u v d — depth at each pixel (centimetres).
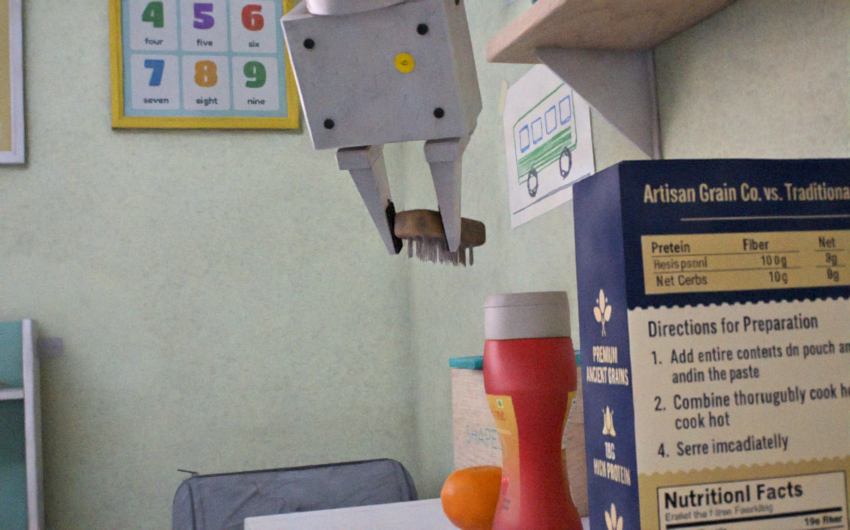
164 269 176.2
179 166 178.3
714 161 33.1
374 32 56.8
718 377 32.2
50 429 169.0
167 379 175.0
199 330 177.1
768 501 32.2
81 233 172.8
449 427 167.7
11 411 164.9
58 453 169.0
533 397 60.2
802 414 32.7
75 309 171.6
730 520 31.9
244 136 182.0
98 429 171.1
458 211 63.7
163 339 175.3
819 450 32.7
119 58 175.4
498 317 63.1
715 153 90.6
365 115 59.5
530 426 60.7
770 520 32.1
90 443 170.6
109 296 173.3
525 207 133.2
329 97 59.4
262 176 182.3
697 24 92.6
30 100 172.1
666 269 32.3
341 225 185.7
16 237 169.8
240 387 178.4
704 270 32.5
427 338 178.2
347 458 182.7
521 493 61.3
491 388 62.9
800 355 32.9
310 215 184.3
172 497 173.7
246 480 160.1
